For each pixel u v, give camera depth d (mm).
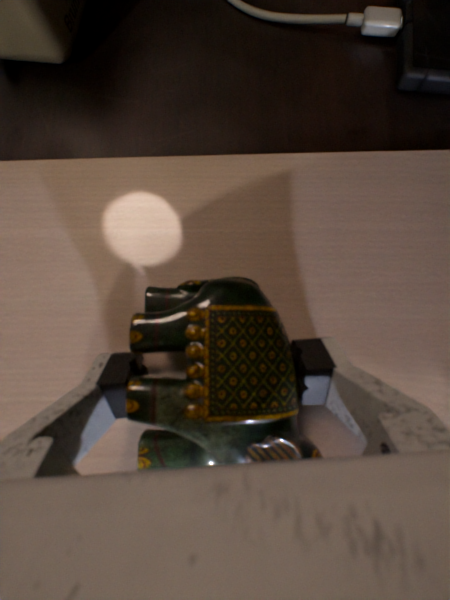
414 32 120
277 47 134
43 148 126
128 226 115
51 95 132
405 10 125
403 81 122
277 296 108
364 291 107
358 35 134
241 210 115
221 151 124
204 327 78
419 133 123
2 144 127
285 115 126
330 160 118
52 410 69
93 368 84
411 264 109
